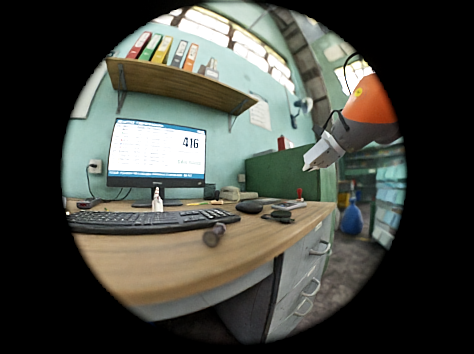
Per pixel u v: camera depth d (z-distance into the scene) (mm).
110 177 387
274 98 1419
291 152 665
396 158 1969
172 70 477
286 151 694
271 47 1891
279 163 736
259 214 365
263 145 1189
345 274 606
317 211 336
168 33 647
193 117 800
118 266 83
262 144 1182
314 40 3742
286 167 693
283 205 418
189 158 608
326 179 590
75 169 356
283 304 210
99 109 434
